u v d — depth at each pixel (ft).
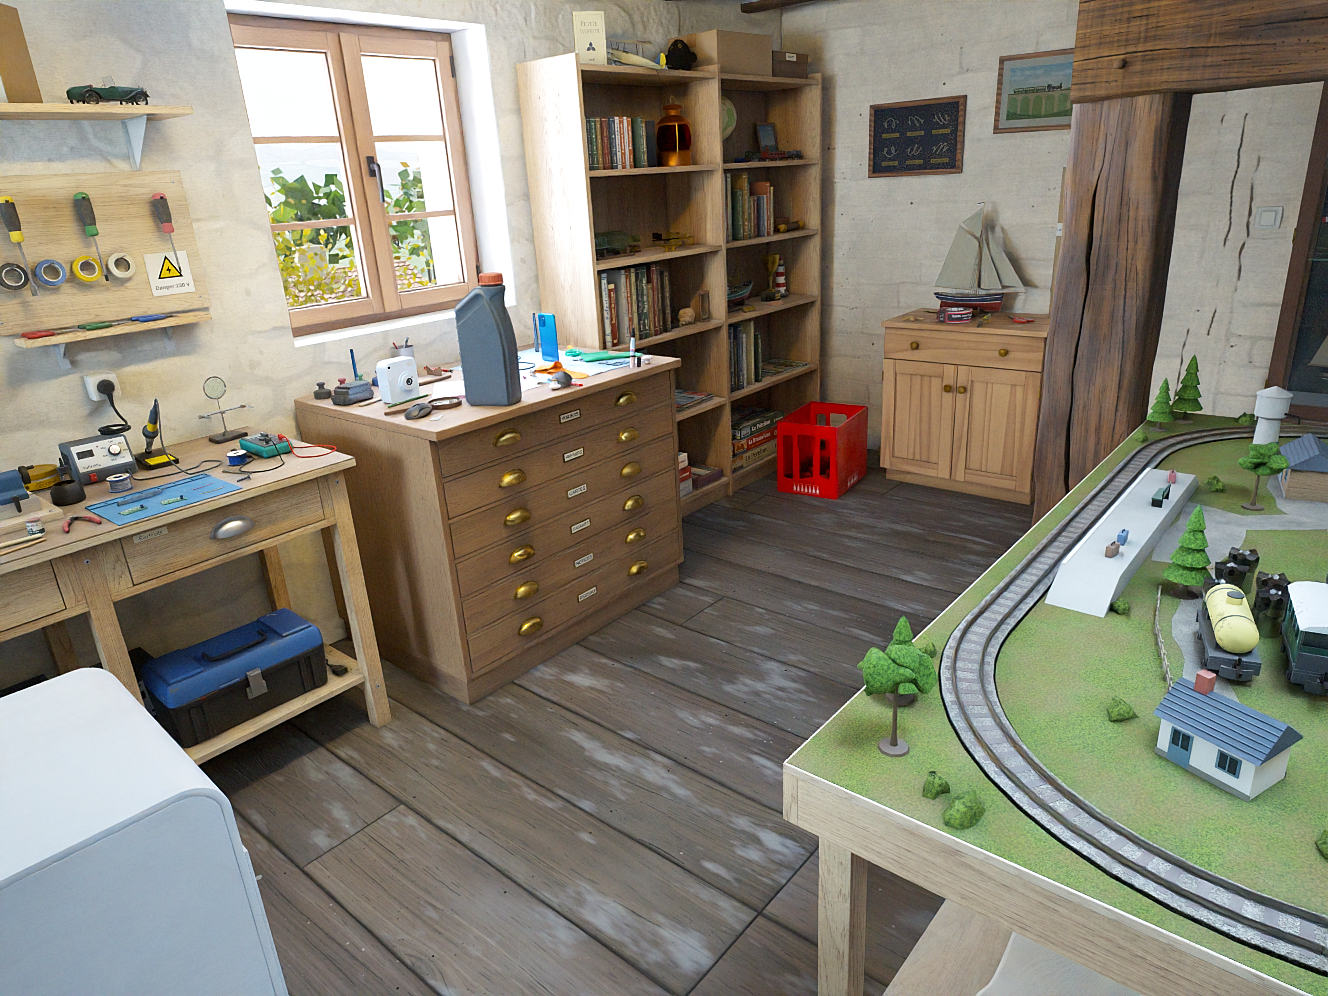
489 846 6.556
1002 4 11.698
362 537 8.679
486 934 5.790
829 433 12.591
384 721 8.126
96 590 6.045
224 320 8.175
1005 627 4.111
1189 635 3.987
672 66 11.195
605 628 9.632
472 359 7.855
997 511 12.119
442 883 6.238
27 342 6.764
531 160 10.347
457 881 6.247
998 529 11.541
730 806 6.815
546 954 5.610
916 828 2.979
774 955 5.502
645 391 9.360
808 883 6.036
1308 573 4.486
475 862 6.410
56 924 2.655
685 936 5.677
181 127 7.583
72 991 2.729
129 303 7.486
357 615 7.689
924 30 12.450
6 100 6.214
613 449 9.142
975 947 4.329
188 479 6.931
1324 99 8.763
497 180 10.358
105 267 7.300
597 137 10.121
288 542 9.075
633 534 9.585
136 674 7.403
